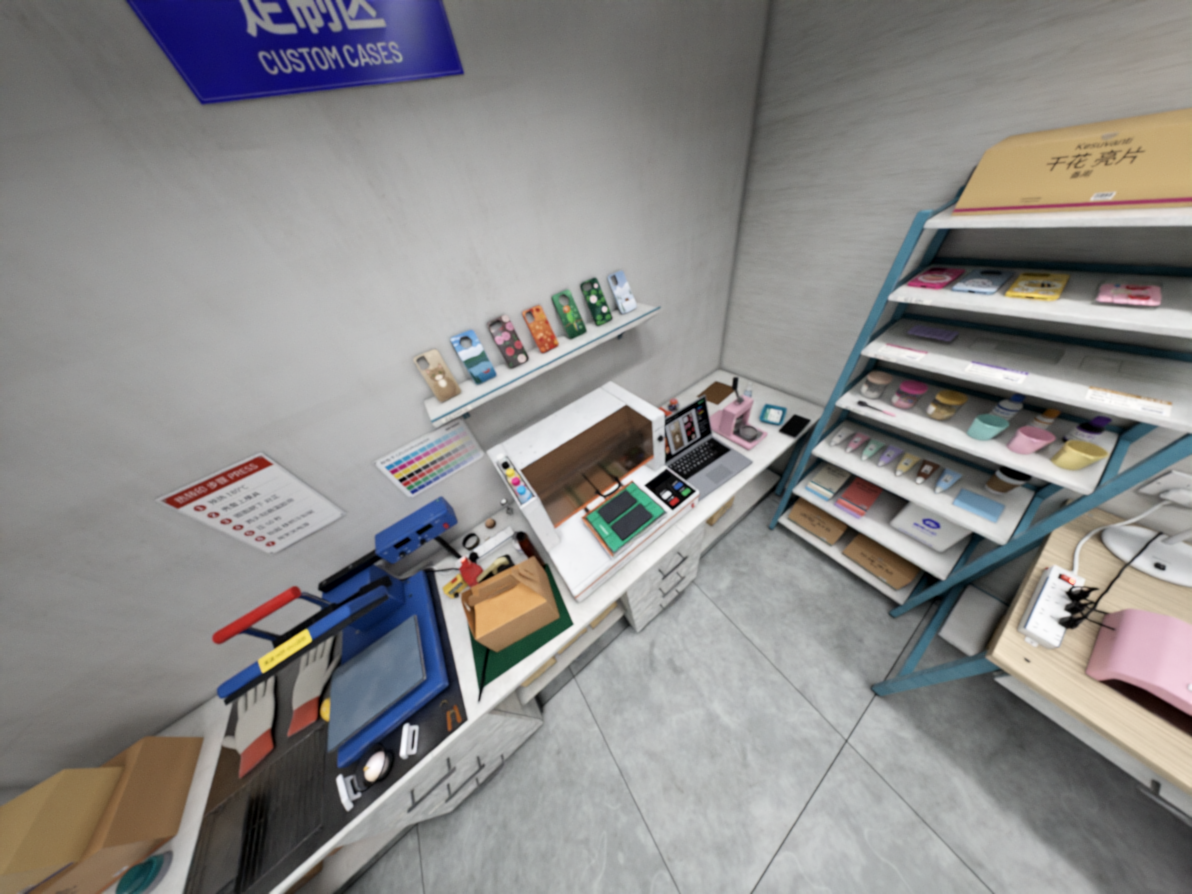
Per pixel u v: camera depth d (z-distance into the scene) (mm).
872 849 952
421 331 826
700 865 991
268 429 741
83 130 446
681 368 1613
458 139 681
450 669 920
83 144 451
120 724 878
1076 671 673
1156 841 873
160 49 449
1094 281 690
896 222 945
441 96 634
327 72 539
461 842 1127
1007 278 755
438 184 699
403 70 586
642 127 896
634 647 1470
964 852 918
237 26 472
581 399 1198
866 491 1335
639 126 889
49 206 459
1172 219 500
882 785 1036
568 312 1013
